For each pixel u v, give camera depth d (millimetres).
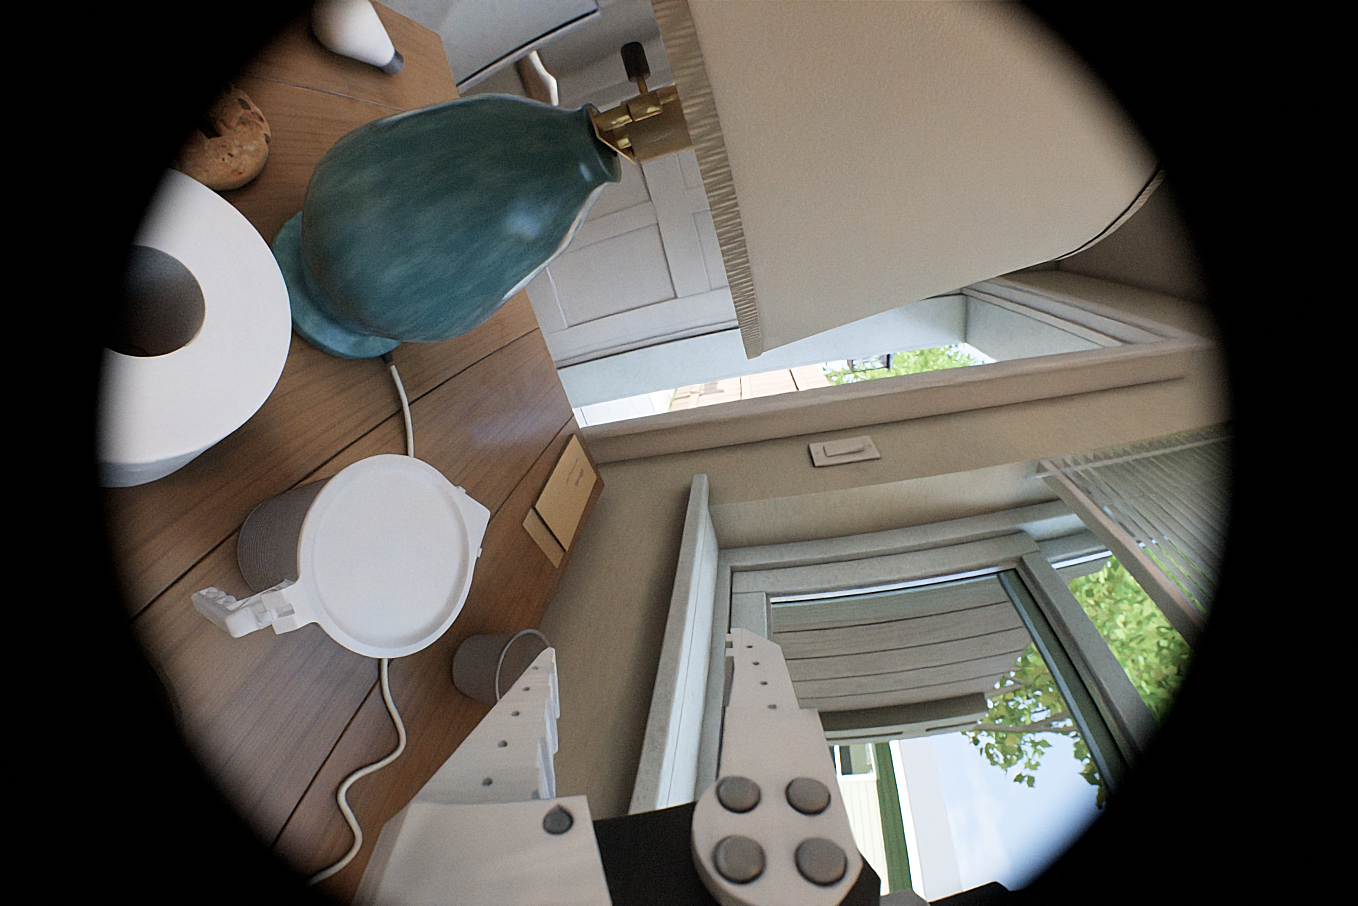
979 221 87
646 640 400
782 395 654
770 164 72
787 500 555
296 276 177
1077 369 498
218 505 139
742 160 71
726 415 662
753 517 584
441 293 177
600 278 1505
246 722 122
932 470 498
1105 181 69
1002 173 71
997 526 473
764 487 586
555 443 525
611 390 1772
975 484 481
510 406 436
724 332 1533
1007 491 476
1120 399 461
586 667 384
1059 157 65
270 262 106
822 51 53
